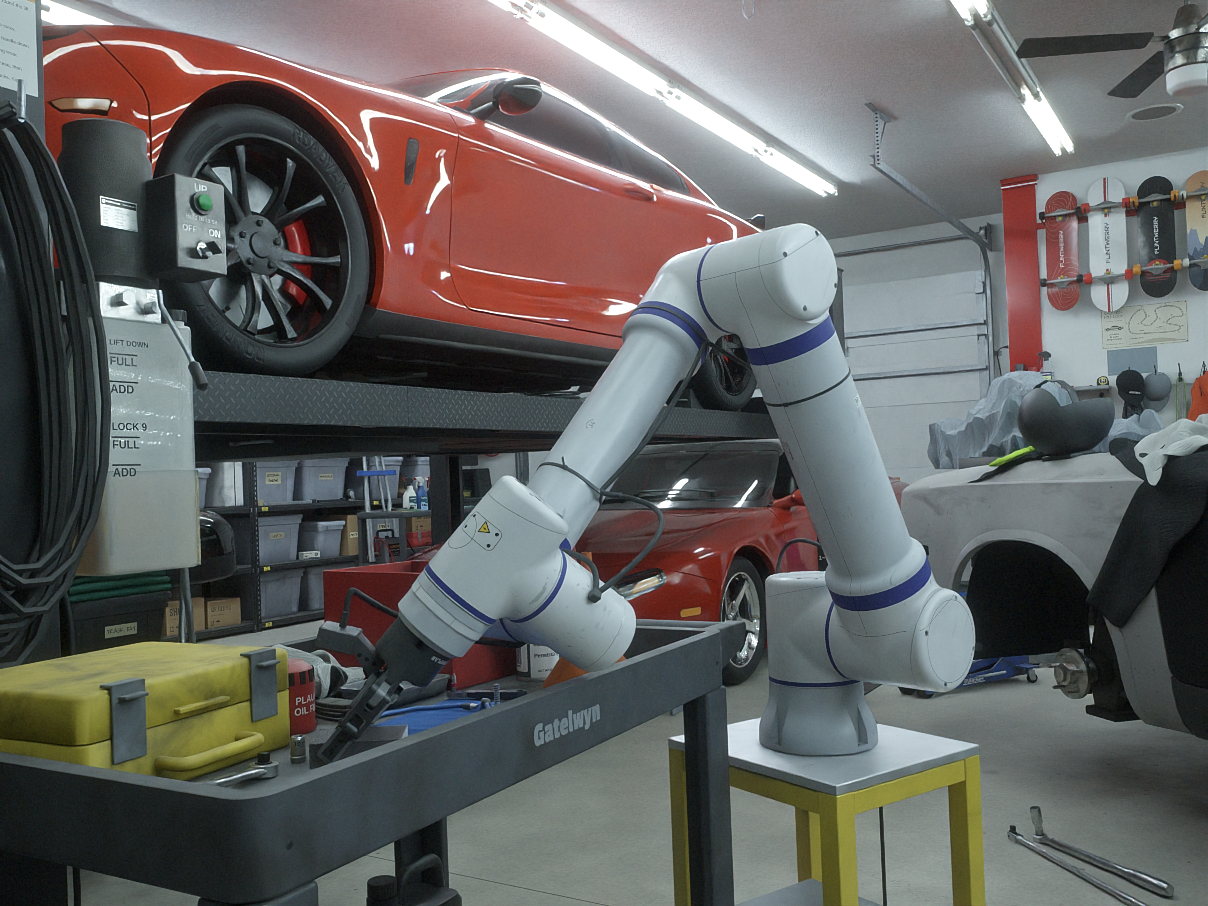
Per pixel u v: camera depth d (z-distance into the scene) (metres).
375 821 0.948
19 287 1.771
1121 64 5.417
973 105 5.952
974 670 5.137
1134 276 7.143
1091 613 3.671
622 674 1.351
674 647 1.486
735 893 2.743
